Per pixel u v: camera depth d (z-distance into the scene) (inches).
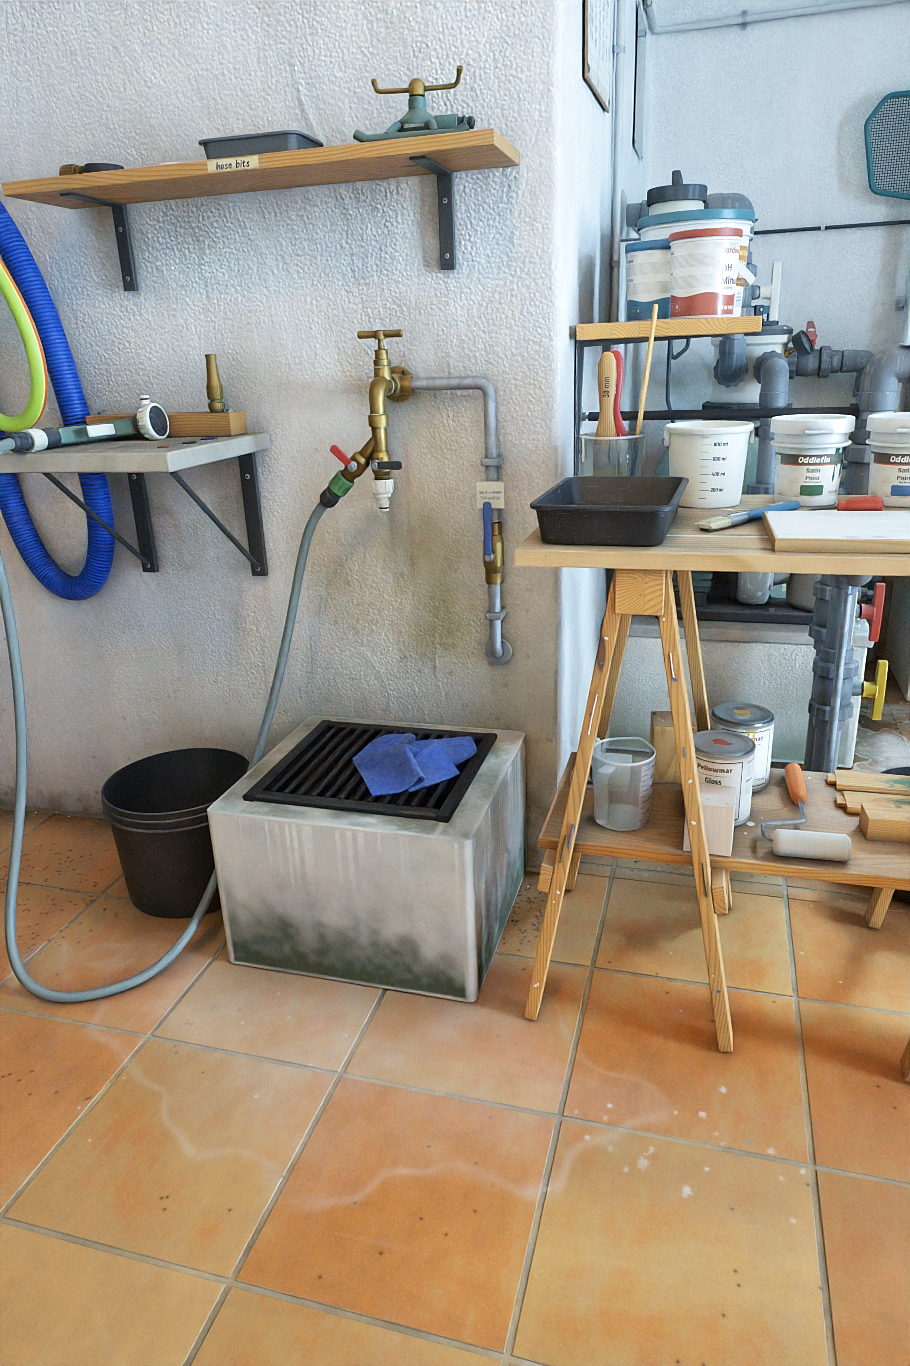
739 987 57.51
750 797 53.43
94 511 68.61
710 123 101.23
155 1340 38.22
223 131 59.04
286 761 63.13
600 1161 45.71
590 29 59.11
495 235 56.59
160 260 63.21
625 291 90.49
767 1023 54.43
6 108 62.65
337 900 57.12
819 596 75.55
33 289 63.39
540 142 54.13
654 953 61.02
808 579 82.81
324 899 57.39
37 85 61.53
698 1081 50.39
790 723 85.67
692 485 52.79
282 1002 57.87
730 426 54.77
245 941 60.50
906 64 94.61
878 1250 40.70
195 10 56.98
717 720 56.52
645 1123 47.82
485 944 58.33
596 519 43.86
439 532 64.27
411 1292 39.73
